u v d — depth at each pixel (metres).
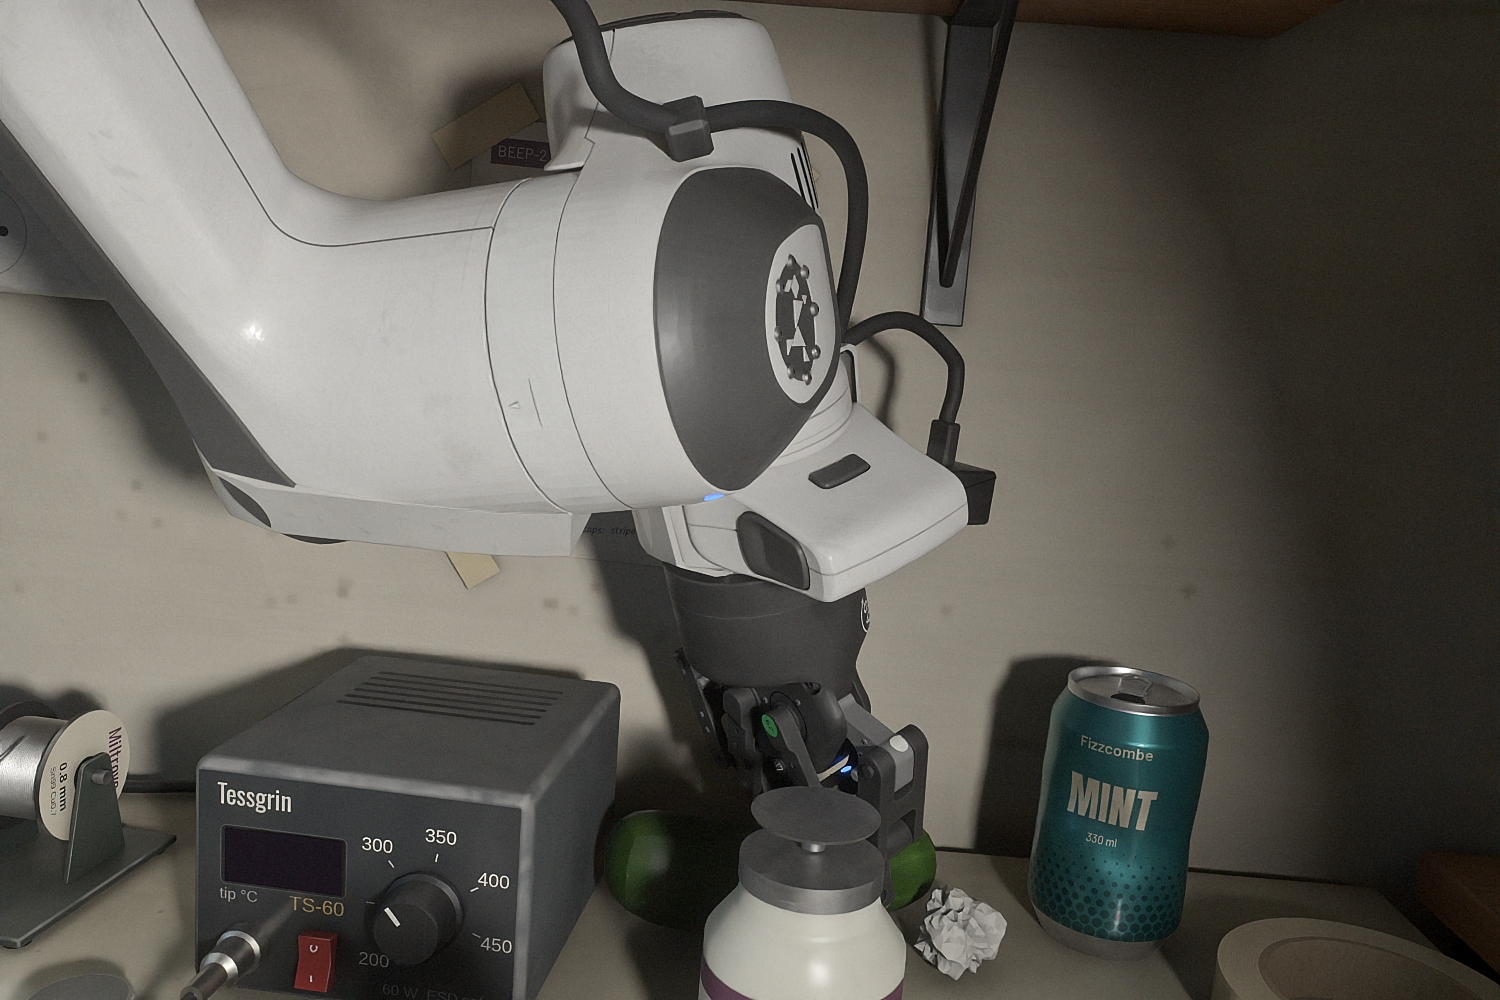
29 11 0.234
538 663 0.621
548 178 0.322
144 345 0.313
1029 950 0.517
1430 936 0.633
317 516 0.343
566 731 0.476
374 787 0.419
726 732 0.624
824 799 0.401
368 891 0.424
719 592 0.431
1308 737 0.618
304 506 0.339
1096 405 0.593
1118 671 0.550
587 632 0.618
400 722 0.472
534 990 0.437
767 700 0.482
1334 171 0.573
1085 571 0.606
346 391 0.314
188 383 0.319
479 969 0.423
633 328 0.290
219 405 0.321
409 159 0.582
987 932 0.487
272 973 0.434
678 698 0.622
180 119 0.280
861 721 0.450
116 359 0.601
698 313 0.293
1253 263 0.581
